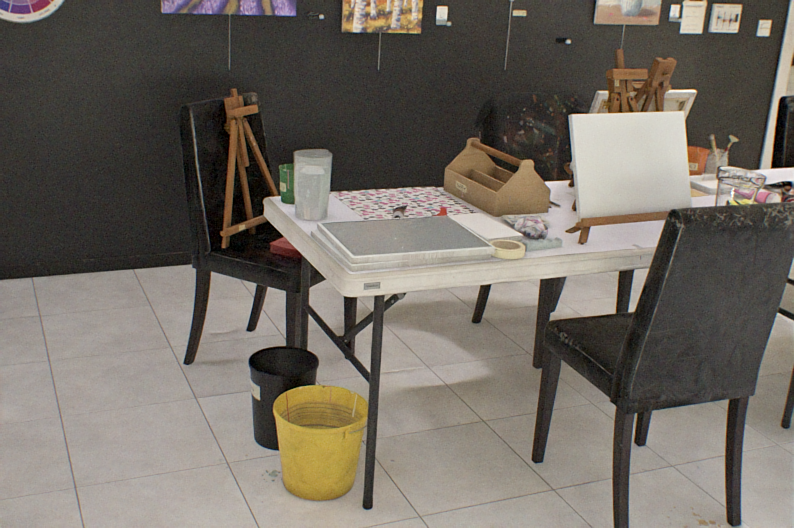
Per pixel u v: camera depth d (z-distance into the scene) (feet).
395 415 10.750
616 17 16.543
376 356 8.466
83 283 14.017
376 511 8.961
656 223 9.870
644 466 10.007
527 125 12.573
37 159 13.652
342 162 15.519
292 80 14.753
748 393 8.771
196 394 10.955
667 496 9.487
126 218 14.426
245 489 9.183
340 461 8.932
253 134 11.610
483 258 8.474
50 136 13.622
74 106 13.619
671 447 10.418
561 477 9.710
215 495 9.059
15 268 13.977
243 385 11.233
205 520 8.675
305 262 10.112
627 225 9.737
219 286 14.215
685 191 9.457
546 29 16.208
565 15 16.266
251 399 10.915
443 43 15.547
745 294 8.164
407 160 15.970
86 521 8.558
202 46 14.053
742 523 9.115
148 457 9.625
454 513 9.000
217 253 10.912
